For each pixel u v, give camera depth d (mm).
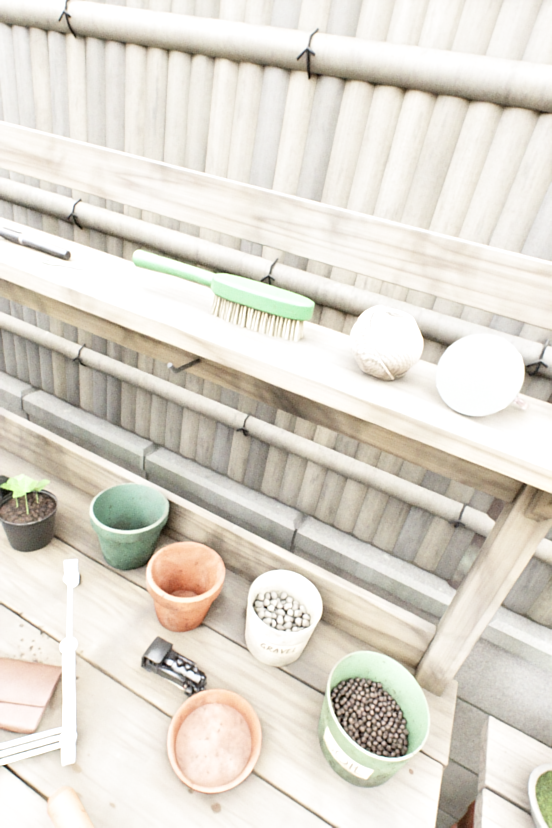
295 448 898
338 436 871
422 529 869
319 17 622
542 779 614
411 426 407
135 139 805
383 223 484
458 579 868
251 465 985
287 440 901
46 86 842
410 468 827
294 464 934
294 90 669
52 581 720
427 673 676
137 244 892
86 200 904
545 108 556
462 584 628
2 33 833
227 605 747
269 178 736
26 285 543
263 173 733
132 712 583
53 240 682
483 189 619
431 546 872
